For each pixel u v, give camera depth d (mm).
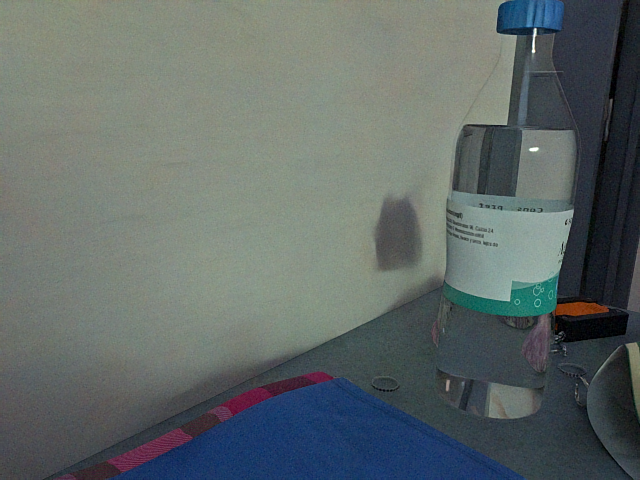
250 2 291
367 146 396
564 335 380
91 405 259
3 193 213
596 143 1334
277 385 302
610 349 398
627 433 284
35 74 215
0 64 204
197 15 267
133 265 263
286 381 310
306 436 258
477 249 281
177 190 276
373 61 384
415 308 466
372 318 444
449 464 242
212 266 302
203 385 313
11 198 216
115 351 264
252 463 238
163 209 271
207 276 301
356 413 280
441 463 242
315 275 376
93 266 248
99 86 235
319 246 373
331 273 389
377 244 430
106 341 259
